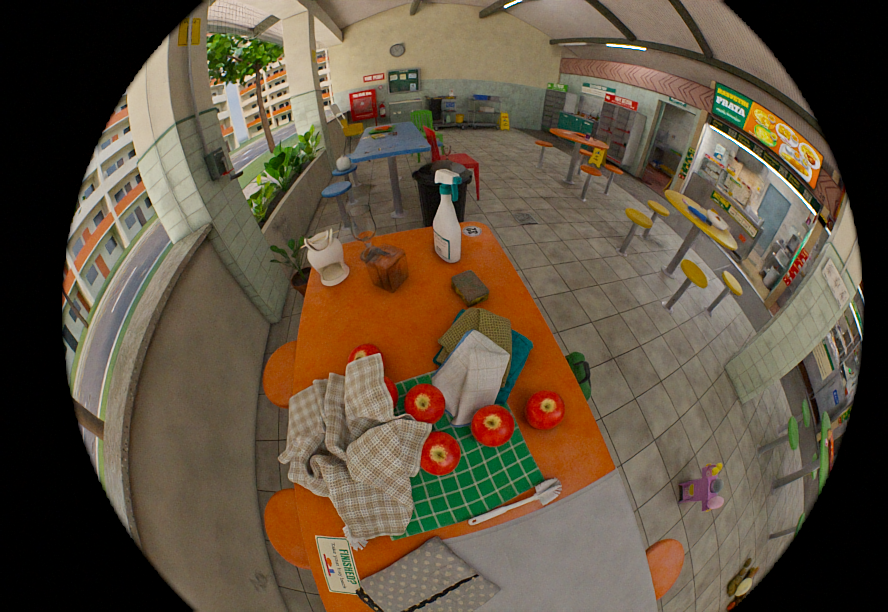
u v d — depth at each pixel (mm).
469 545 284
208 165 610
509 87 5069
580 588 201
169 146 316
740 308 1688
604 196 2975
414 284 654
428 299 622
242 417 879
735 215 2143
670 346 1388
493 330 480
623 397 1176
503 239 2063
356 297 621
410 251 745
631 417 1094
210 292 812
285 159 1792
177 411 436
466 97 5155
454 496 343
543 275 1789
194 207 627
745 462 676
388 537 285
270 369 769
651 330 1480
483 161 3505
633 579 182
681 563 263
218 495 460
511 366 466
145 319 344
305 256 1905
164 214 516
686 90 1817
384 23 2837
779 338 656
